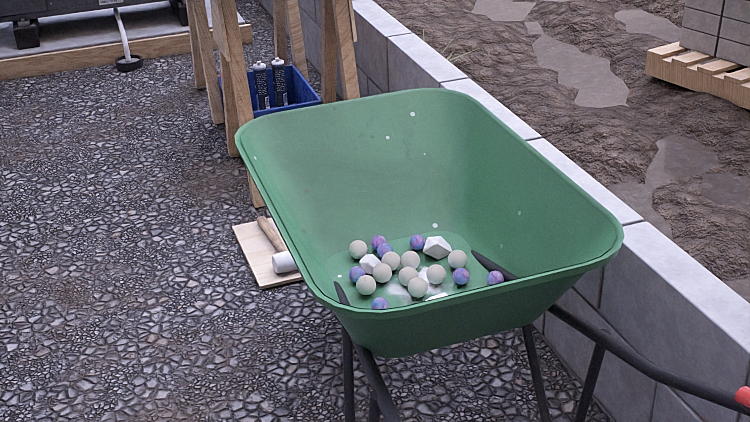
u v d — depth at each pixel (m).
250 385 2.171
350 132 2.170
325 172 2.121
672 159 3.805
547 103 4.284
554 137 4.006
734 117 3.979
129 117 3.625
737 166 3.698
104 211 2.950
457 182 2.149
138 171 3.196
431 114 2.222
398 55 2.908
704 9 4.242
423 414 2.060
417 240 2.021
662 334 1.752
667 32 5.066
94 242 2.785
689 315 1.653
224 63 2.981
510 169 1.982
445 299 1.465
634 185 3.641
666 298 1.714
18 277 2.631
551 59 4.943
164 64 4.138
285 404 2.104
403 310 1.446
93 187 3.100
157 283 2.574
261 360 2.248
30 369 2.256
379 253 1.999
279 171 2.086
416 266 1.952
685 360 1.695
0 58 4.015
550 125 4.116
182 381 2.200
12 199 3.054
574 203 1.768
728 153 3.778
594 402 2.069
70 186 3.110
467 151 2.150
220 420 2.070
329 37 3.055
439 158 2.183
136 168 3.214
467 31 5.241
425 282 1.865
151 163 3.257
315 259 1.993
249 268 2.615
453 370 2.187
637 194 3.582
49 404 2.138
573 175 2.083
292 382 2.175
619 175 3.678
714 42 4.246
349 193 2.115
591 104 4.382
